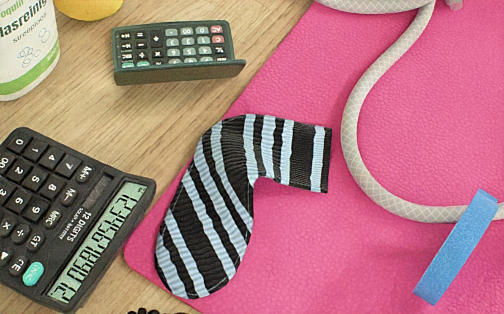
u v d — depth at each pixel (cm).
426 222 64.0
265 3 75.7
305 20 74.5
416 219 63.9
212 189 64.3
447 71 73.1
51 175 62.7
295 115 69.2
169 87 70.0
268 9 75.3
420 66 73.1
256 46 73.0
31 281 57.5
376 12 74.7
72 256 58.8
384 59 71.4
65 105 68.2
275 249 62.9
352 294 61.5
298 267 62.3
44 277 57.9
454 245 55.0
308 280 61.8
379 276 62.4
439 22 75.9
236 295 60.7
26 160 63.5
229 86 70.6
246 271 61.7
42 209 60.8
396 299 61.6
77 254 59.1
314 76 71.4
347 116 68.1
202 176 64.9
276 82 70.7
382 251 63.5
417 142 68.9
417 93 71.5
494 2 78.0
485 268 63.5
